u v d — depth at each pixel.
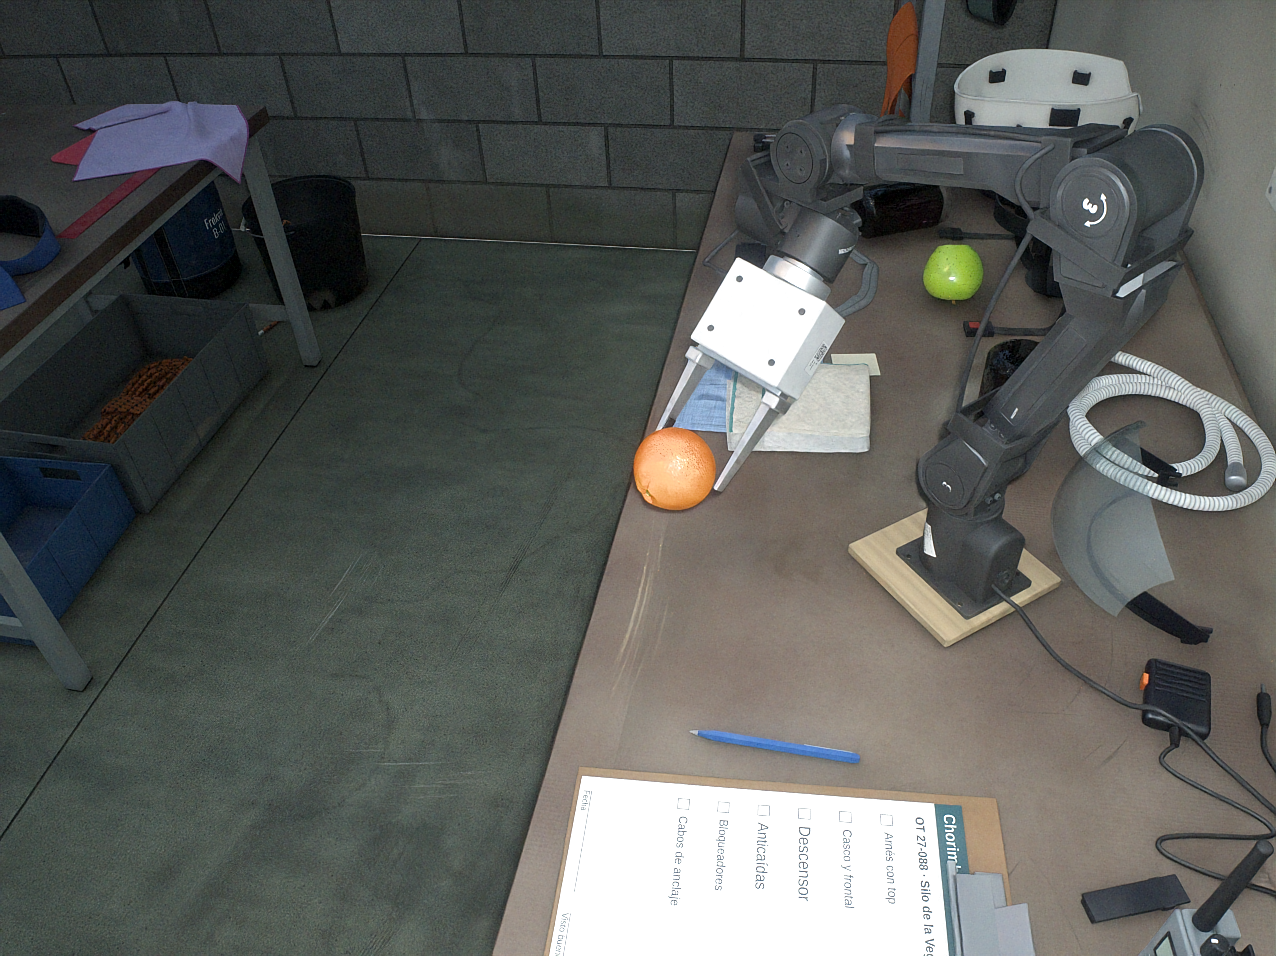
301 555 2.224
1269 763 0.780
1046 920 0.701
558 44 2.815
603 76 2.852
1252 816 0.748
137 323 2.770
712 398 1.175
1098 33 2.046
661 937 0.702
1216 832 0.742
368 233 3.357
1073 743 0.808
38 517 2.340
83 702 1.943
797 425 1.103
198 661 2.009
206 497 2.388
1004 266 1.373
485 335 2.857
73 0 2.994
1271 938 0.680
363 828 1.715
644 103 2.881
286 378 2.746
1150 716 0.805
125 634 2.072
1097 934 0.691
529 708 1.888
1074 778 0.784
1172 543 0.968
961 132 0.692
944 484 0.849
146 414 2.293
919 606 0.908
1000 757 0.802
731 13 2.669
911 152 0.744
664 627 0.922
